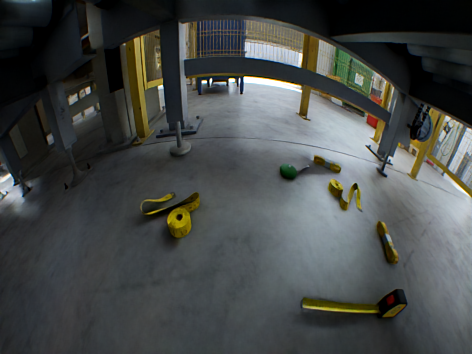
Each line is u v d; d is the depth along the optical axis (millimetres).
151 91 765
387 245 242
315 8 236
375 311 164
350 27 190
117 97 473
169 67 343
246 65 505
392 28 96
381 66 275
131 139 599
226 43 1207
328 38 279
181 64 355
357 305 177
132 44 384
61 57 172
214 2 249
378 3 100
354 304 179
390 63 257
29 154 626
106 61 378
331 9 226
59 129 279
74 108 943
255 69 513
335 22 232
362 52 272
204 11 262
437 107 175
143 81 541
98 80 448
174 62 337
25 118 507
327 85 517
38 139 715
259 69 512
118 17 220
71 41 163
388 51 237
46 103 215
